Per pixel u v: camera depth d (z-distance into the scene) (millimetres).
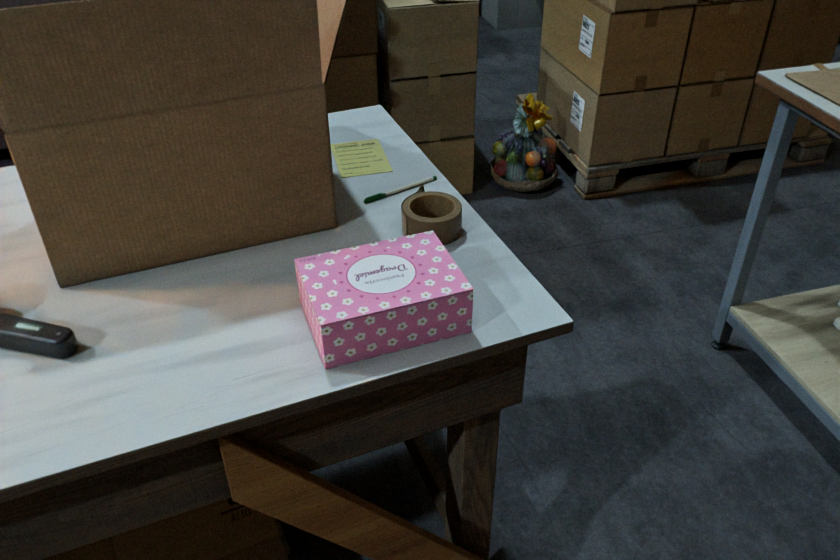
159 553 1566
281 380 993
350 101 2779
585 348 2325
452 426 1292
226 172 1161
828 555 1739
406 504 1850
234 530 1616
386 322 1003
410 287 1030
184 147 1113
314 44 1102
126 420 934
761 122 3113
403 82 2741
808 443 2015
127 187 1112
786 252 2764
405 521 1257
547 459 1967
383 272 1059
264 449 1040
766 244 2807
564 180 3208
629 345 2337
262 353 1037
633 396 2156
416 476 1921
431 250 1105
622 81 2809
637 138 2986
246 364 1018
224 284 1167
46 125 1018
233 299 1136
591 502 1857
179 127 1094
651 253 2755
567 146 3156
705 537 1777
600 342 2349
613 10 2642
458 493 1350
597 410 2111
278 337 1064
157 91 1051
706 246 2794
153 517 1025
